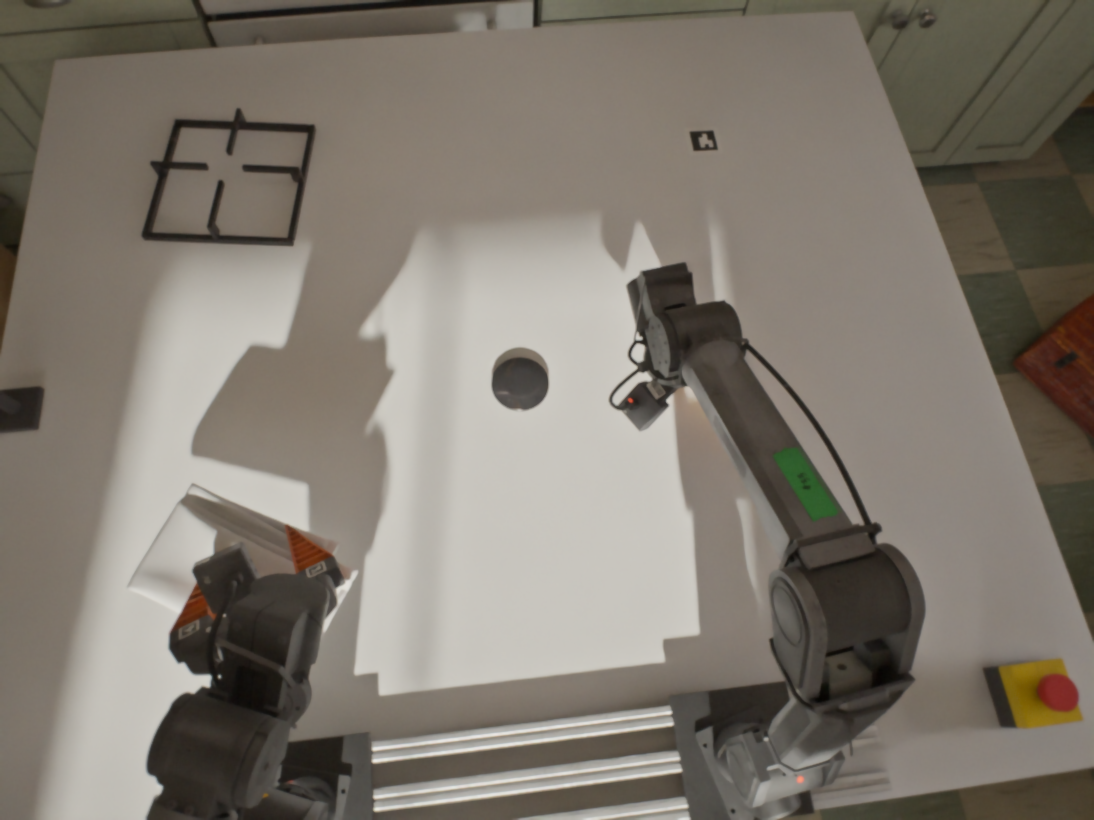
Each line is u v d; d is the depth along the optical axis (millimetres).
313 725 832
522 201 1114
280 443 958
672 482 953
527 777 800
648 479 953
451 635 873
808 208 1124
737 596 900
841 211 1124
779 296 1063
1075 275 2027
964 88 1764
